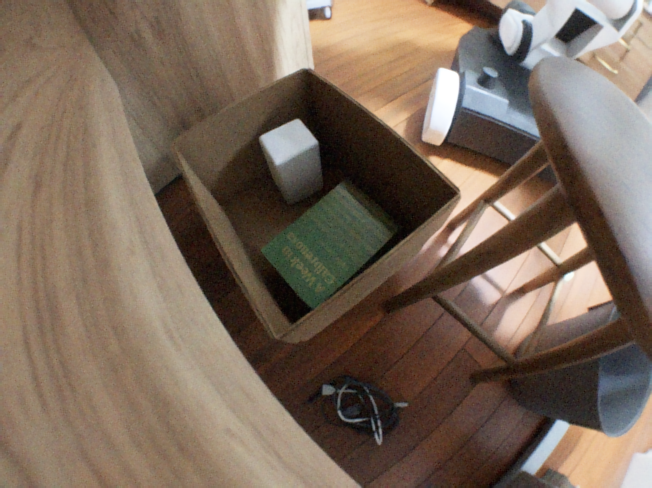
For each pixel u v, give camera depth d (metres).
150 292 0.110
